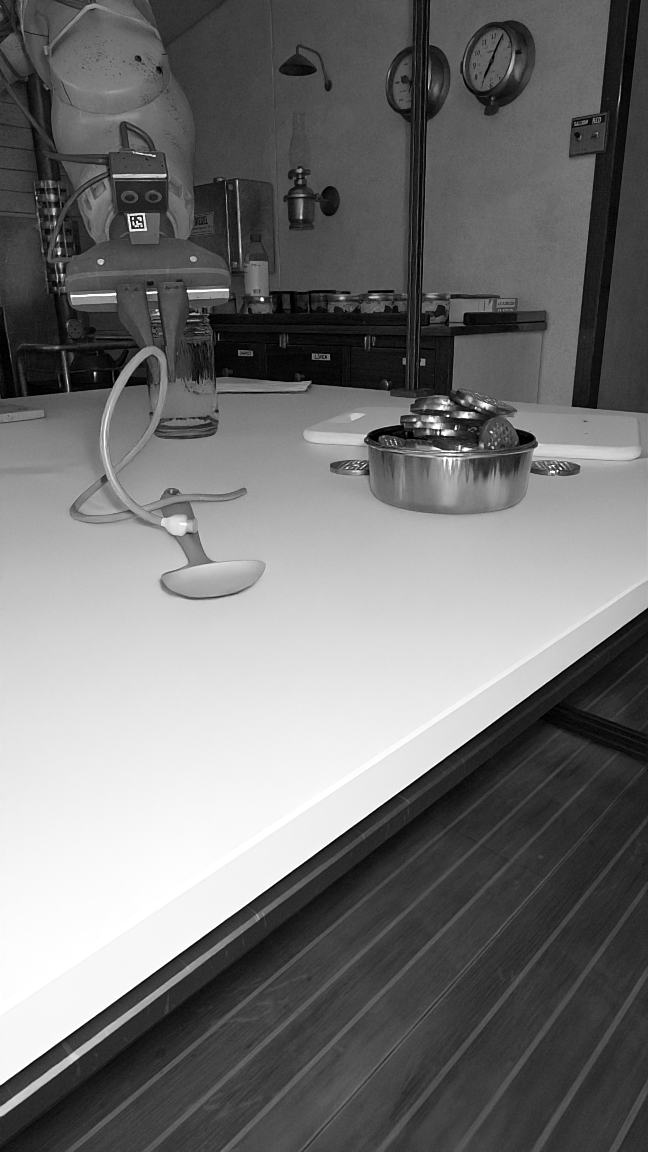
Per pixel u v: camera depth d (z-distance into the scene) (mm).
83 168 622
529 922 1130
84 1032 219
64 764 273
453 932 1115
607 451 774
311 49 2201
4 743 287
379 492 613
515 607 408
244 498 648
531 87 1861
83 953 193
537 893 1186
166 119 639
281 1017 984
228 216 2505
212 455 837
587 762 1522
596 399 2000
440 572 463
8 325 2857
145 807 249
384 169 2225
